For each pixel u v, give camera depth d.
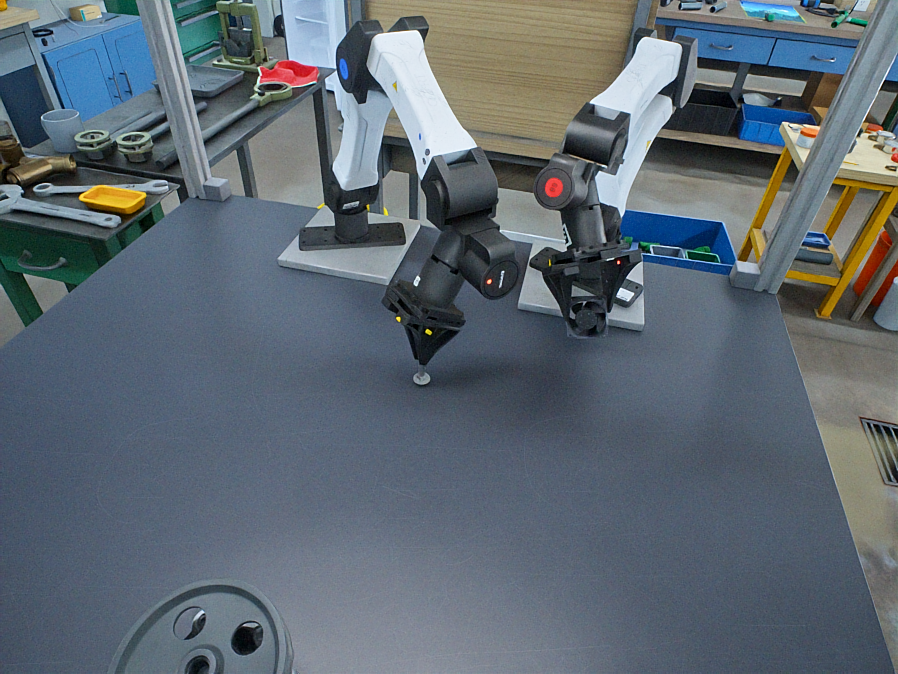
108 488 0.689
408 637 0.576
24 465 0.707
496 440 0.771
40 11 3.132
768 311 1.016
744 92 4.076
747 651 0.579
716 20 2.887
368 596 0.606
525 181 1.791
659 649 0.578
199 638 0.445
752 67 5.350
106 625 0.571
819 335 2.368
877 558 1.616
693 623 0.599
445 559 0.641
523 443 0.769
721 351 0.929
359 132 0.861
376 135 0.880
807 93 3.913
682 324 0.978
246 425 0.771
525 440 0.773
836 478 1.822
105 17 3.330
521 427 0.790
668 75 0.866
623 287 1.006
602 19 1.394
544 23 1.431
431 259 0.728
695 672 0.562
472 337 0.928
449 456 0.748
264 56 1.965
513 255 0.662
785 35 2.876
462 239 0.673
